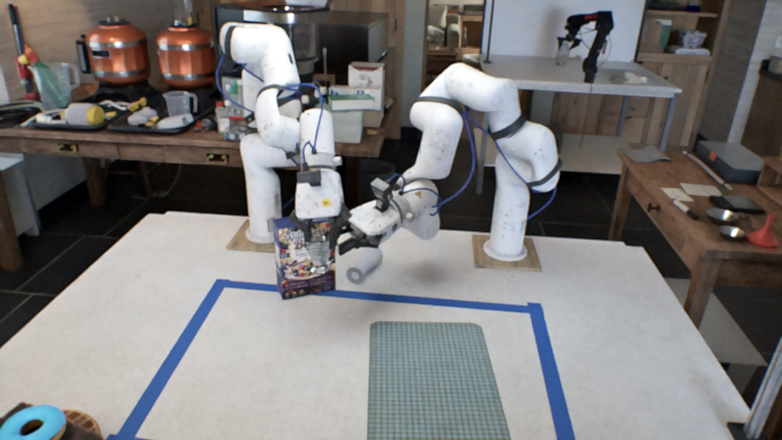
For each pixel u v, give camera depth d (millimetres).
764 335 2526
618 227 2460
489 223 3511
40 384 1109
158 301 1385
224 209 3582
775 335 2528
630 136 4804
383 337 1279
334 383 1143
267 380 1145
